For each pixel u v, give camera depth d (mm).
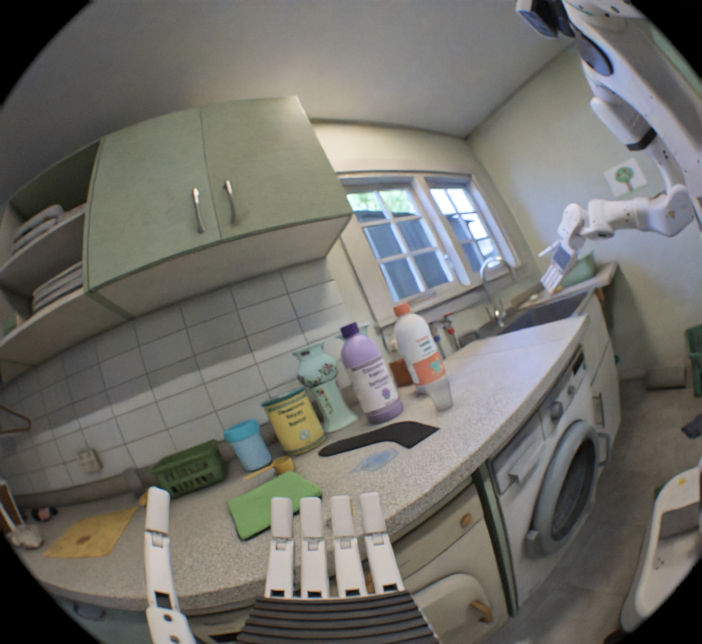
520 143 1457
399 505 281
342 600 69
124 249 468
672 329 833
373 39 732
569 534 431
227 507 391
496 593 334
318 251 951
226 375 805
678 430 488
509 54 839
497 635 273
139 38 243
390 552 111
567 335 575
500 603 330
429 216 1440
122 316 631
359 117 1315
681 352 765
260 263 827
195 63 535
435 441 423
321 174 743
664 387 794
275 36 580
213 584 164
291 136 738
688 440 376
